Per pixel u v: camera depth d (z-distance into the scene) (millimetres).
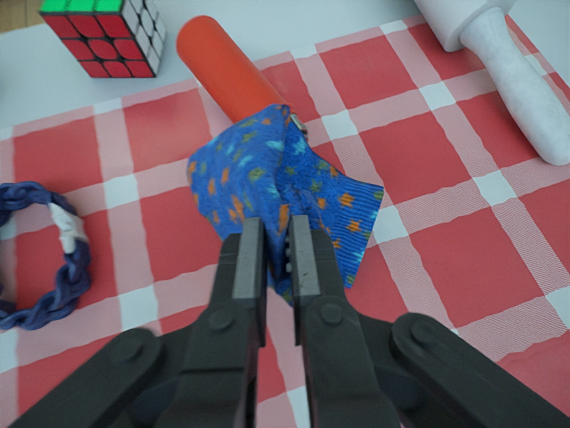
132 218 202
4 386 168
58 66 252
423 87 239
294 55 252
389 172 212
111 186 211
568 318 176
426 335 60
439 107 232
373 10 272
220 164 139
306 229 94
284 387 166
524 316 177
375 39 258
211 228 199
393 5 274
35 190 194
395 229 197
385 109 232
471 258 190
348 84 241
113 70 238
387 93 237
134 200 207
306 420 160
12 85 246
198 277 188
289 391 165
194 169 157
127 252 194
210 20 198
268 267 115
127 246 196
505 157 216
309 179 178
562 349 170
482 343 172
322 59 250
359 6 274
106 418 52
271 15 271
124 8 198
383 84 240
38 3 1370
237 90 187
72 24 202
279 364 170
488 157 216
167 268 190
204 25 194
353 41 257
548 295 182
